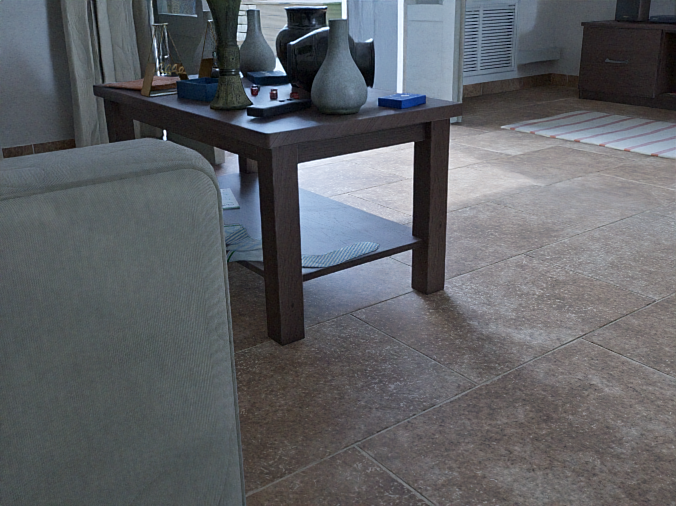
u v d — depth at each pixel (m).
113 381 0.570
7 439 0.531
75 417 0.559
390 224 1.844
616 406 1.297
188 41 3.062
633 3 4.253
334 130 1.436
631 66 4.202
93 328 0.547
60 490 0.568
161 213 0.555
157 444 0.611
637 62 4.167
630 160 3.013
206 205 0.580
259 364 1.465
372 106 1.609
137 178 0.544
